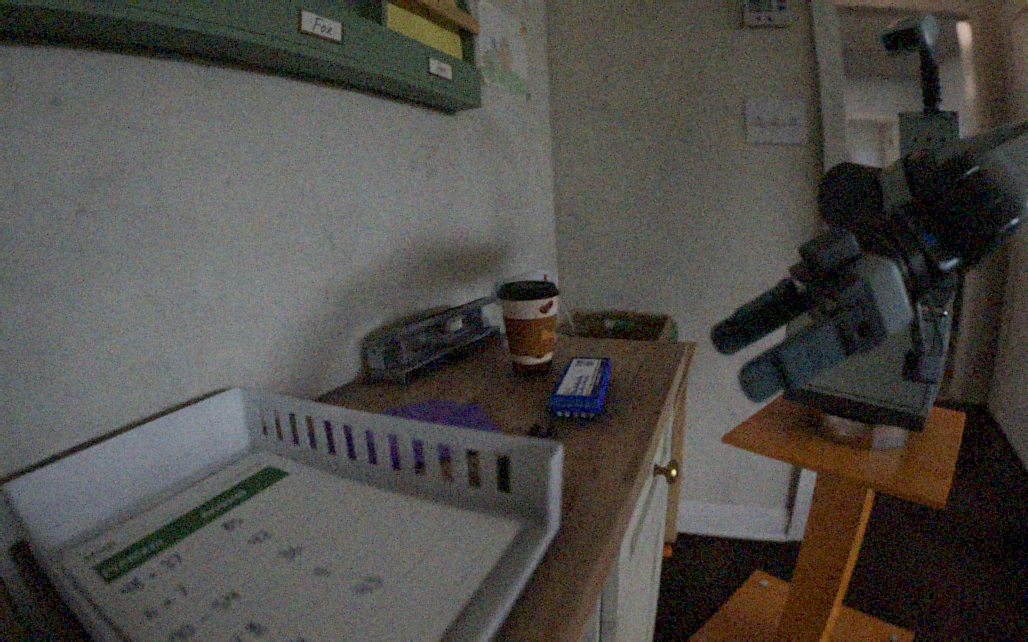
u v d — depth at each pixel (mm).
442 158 853
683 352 723
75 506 268
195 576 244
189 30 333
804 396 724
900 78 4275
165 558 255
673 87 1191
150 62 348
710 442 1359
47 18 220
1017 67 1405
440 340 752
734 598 1093
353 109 632
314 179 581
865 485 572
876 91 4433
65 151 288
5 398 250
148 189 372
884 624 884
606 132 1287
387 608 238
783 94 1086
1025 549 956
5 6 179
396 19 645
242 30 386
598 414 519
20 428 261
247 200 487
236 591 237
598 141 1301
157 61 355
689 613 1081
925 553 1095
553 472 298
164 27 311
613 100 1259
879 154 5900
